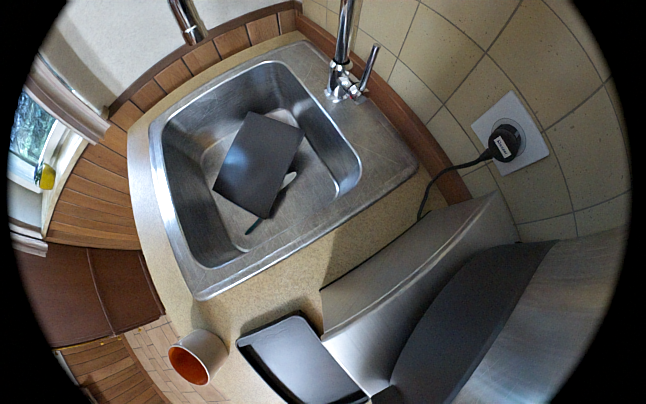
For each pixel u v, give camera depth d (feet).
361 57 1.048
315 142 1.554
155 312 2.629
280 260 0.877
